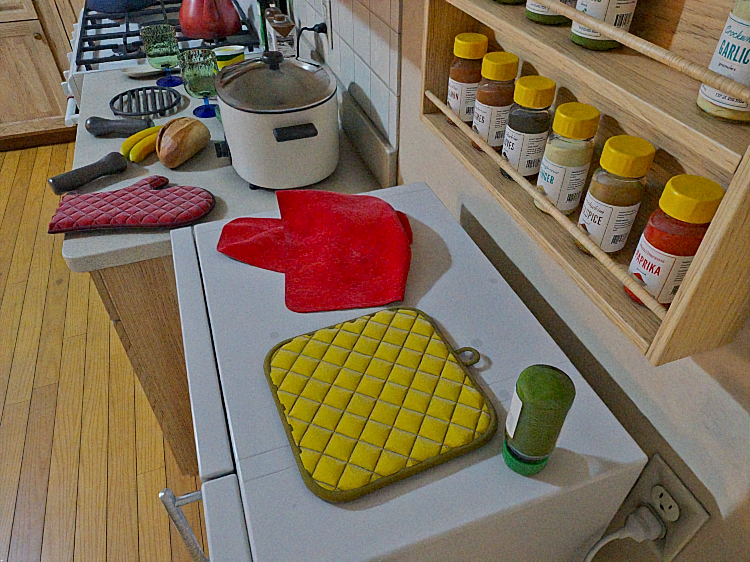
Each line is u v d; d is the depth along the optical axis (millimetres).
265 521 436
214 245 708
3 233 2569
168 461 1680
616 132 492
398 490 456
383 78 1028
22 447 1717
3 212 2700
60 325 2117
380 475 455
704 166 414
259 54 1750
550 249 508
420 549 428
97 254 982
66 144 3236
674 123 345
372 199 740
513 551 508
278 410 506
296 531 430
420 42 854
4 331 2093
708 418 472
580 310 613
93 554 1472
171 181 1165
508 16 508
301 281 650
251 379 543
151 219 1018
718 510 485
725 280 365
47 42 2836
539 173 534
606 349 585
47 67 2906
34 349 2024
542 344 578
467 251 698
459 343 579
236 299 631
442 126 693
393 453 469
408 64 919
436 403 508
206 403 524
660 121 355
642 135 464
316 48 1468
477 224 809
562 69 435
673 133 348
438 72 691
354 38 1140
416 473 461
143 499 1588
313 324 601
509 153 574
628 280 423
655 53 350
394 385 523
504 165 558
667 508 538
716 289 368
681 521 526
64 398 1857
